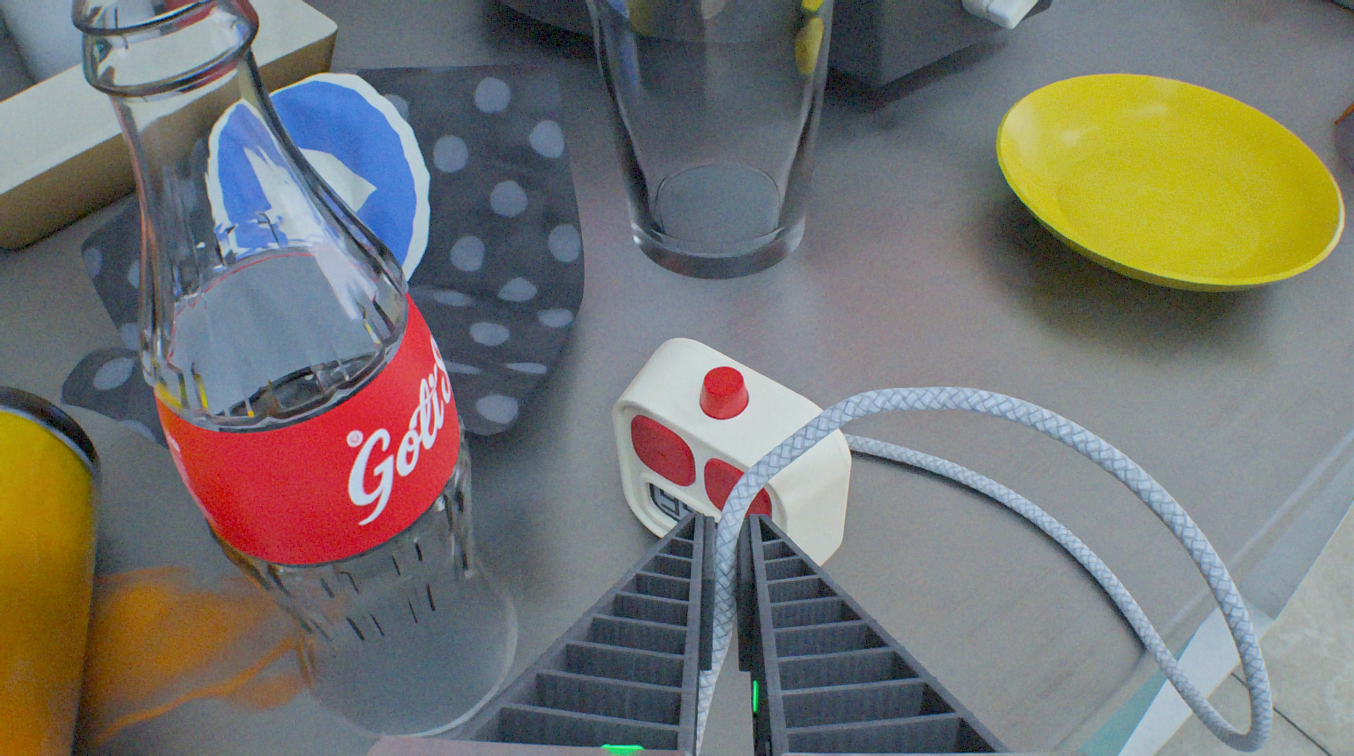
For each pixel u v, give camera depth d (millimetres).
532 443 303
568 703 128
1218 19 458
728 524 192
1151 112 381
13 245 377
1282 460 284
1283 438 290
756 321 332
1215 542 267
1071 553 267
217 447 165
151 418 253
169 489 298
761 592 158
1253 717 181
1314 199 337
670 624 154
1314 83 419
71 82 417
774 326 330
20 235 375
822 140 397
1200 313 326
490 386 271
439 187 334
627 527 282
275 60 403
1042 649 250
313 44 410
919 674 129
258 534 178
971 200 369
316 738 244
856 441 292
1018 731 236
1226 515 273
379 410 172
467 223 337
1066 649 250
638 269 352
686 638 140
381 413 173
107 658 259
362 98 330
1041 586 262
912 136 397
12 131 408
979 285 339
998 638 253
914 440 297
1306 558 1000
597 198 379
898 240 356
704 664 173
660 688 124
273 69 406
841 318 331
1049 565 266
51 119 416
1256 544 268
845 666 135
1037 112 373
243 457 166
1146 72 425
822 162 388
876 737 115
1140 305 329
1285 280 335
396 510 184
